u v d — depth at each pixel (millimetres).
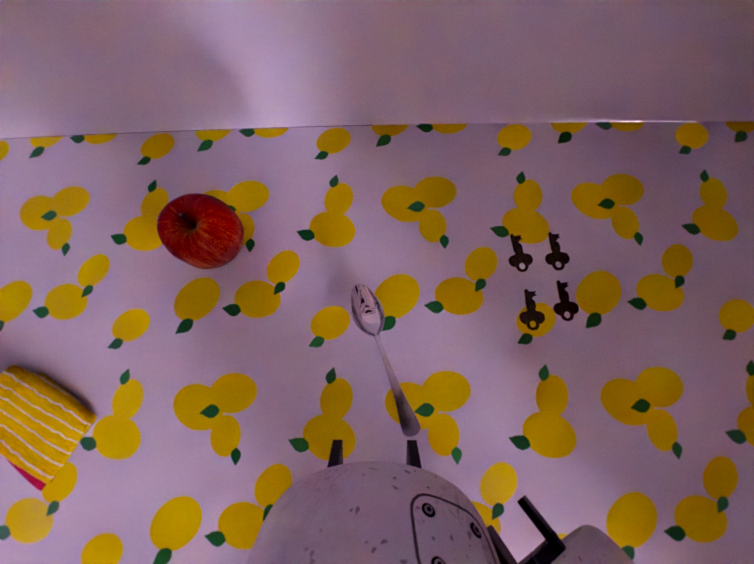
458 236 293
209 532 246
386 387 267
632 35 221
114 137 323
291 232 297
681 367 265
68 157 319
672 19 209
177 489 253
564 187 302
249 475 255
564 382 265
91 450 260
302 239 296
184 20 207
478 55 239
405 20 211
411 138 315
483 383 266
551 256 286
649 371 265
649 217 294
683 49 232
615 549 129
